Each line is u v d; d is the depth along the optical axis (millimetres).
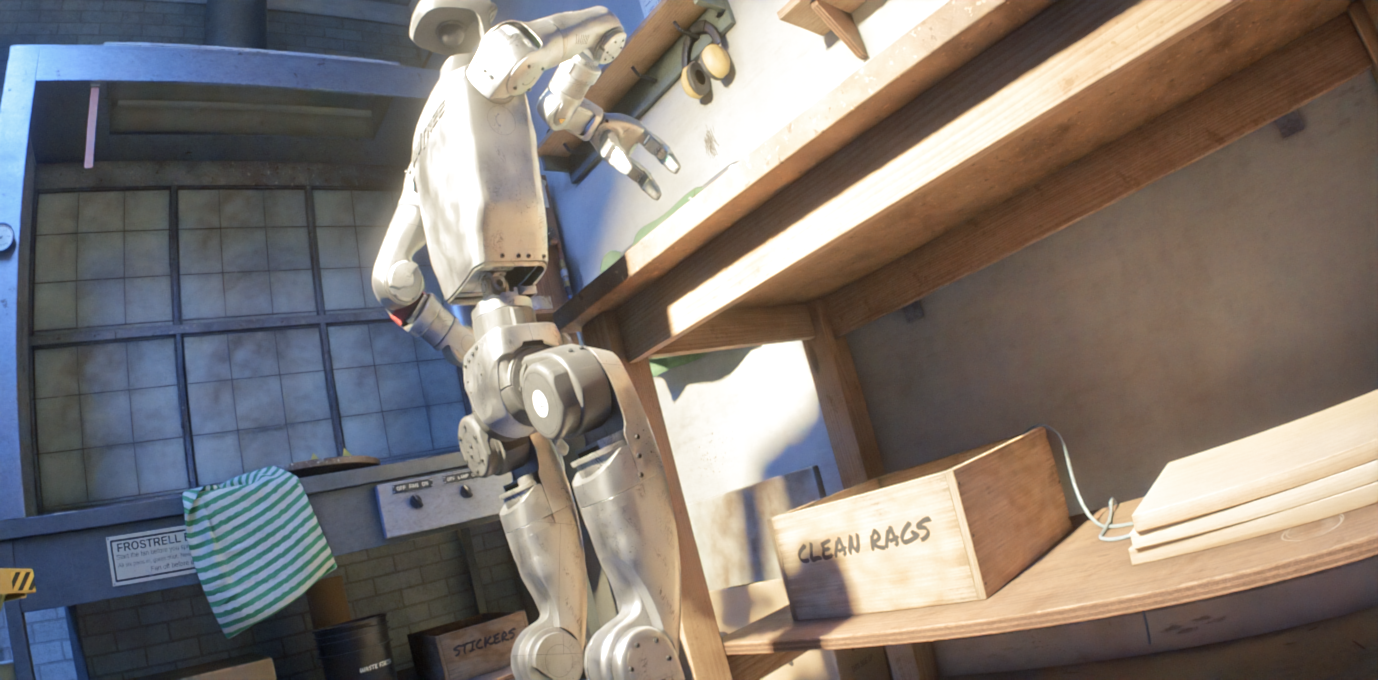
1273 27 707
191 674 1523
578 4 2280
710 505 1827
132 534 1337
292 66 1938
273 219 2347
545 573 947
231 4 2472
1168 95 867
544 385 788
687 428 1997
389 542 1743
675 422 2036
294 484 1616
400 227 1031
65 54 1468
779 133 771
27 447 1541
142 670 1893
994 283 1281
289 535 1559
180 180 2139
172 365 1980
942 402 1386
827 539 1001
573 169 2318
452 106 890
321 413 2268
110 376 1835
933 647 1394
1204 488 635
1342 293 803
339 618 2156
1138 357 1077
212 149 2181
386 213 2654
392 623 2527
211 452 1989
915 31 629
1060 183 1081
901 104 709
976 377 1324
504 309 900
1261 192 892
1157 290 1043
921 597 874
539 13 2479
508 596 2867
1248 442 742
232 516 1487
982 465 872
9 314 1251
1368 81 731
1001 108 629
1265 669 781
